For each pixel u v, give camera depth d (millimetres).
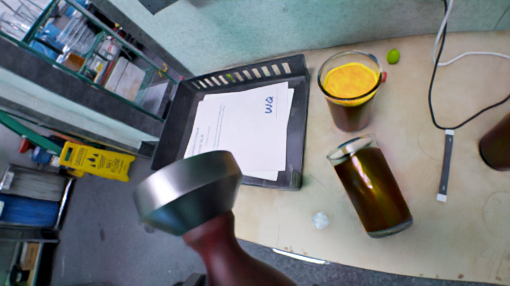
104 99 1116
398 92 306
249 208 356
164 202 74
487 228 190
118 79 1338
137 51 1352
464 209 212
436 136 259
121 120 1218
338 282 829
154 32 438
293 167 342
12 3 1885
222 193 86
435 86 280
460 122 247
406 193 254
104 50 2665
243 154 397
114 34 1193
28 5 2043
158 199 74
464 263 191
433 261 210
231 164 94
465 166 228
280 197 337
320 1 311
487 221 193
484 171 213
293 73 400
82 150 1564
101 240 1732
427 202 238
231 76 448
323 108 360
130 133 1517
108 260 1586
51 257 2176
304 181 328
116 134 1497
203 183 78
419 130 273
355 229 268
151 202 75
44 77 826
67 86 930
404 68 314
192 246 86
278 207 332
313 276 885
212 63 526
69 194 2444
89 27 2400
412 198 248
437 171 244
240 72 428
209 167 83
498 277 165
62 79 905
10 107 882
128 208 1693
